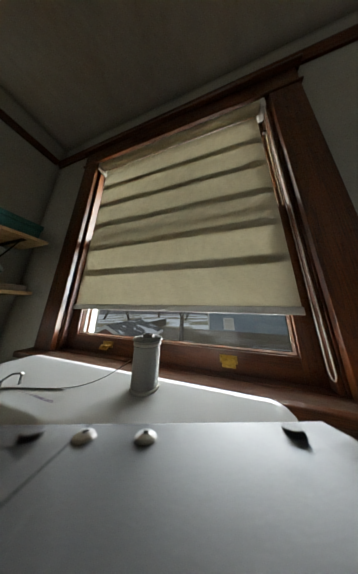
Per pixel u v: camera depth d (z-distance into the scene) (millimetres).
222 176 512
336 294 291
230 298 383
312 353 313
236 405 115
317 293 320
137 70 648
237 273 395
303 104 448
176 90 706
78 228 649
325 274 307
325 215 339
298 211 379
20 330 606
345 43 479
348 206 329
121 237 589
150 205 589
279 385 297
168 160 638
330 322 296
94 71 652
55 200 837
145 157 700
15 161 727
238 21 533
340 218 327
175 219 524
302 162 395
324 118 432
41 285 648
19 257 716
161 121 661
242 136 539
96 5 508
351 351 261
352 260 299
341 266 302
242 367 347
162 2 501
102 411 107
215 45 583
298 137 421
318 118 438
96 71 652
